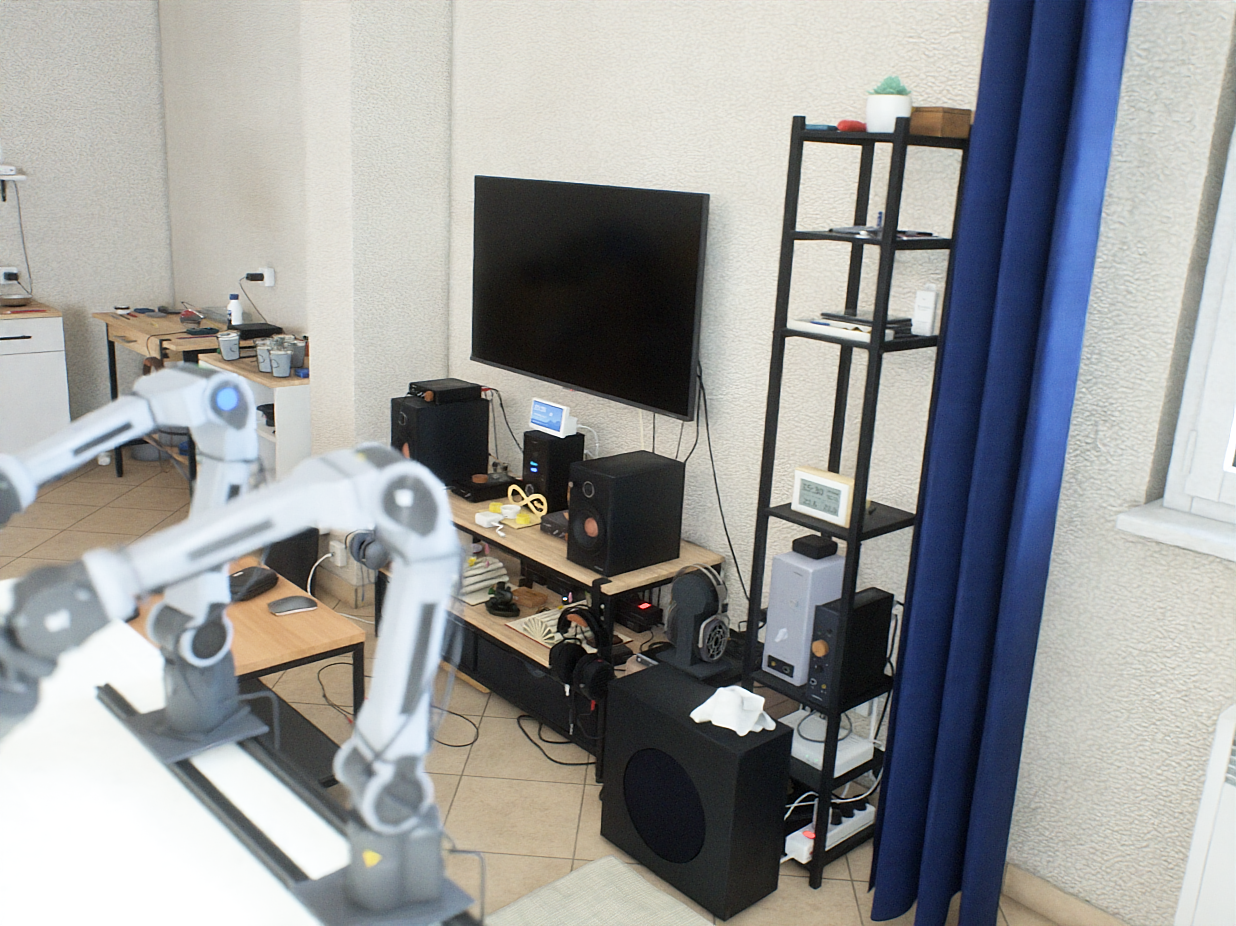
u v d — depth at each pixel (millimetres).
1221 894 1994
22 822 1191
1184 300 2007
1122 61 1791
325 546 3861
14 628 843
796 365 2668
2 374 4651
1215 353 1956
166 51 5152
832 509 2281
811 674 2342
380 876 1026
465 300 3652
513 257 3233
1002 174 1908
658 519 2770
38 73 4888
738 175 2718
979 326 1970
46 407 4797
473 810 2638
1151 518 2007
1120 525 2020
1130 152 2026
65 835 1173
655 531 2773
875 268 2465
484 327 3389
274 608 2565
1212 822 1988
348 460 941
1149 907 2203
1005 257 1867
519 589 3270
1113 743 2210
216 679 1338
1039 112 1808
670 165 2882
